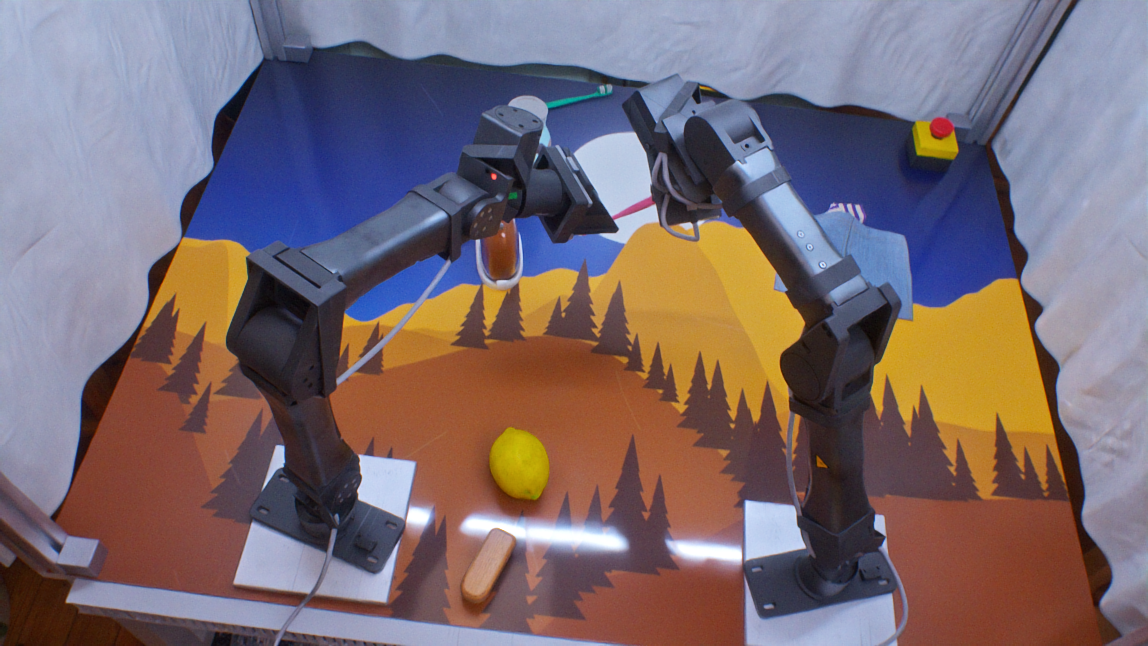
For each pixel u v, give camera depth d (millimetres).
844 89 1648
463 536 1148
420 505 1168
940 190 1572
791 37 1578
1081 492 2059
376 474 1175
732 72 1631
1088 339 1296
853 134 1638
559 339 1333
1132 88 1238
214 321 1307
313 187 1469
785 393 1307
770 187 865
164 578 1088
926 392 1326
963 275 1463
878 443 1270
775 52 1594
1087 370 1264
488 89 1635
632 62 1647
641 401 1282
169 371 1253
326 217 1435
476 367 1294
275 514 1123
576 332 1342
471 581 1078
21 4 970
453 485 1187
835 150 1610
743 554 1161
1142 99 1226
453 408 1253
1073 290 1311
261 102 1575
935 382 1337
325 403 910
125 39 1193
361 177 1489
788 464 990
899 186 1570
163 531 1122
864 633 1101
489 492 1185
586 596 1115
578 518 1173
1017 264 2451
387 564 1108
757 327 1372
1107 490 1180
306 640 1100
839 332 819
